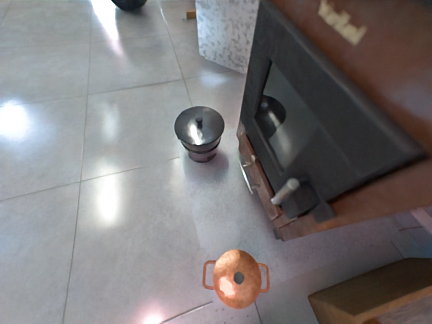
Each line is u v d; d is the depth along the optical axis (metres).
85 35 1.440
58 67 1.233
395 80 0.200
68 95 1.104
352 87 0.232
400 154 0.191
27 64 1.234
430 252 0.702
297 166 0.376
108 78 1.195
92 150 0.913
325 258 0.693
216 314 0.605
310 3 0.279
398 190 0.224
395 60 0.196
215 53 1.215
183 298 0.623
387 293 0.485
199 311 0.608
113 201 0.785
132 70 1.244
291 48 0.306
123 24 1.548
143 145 0.935
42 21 1.509
